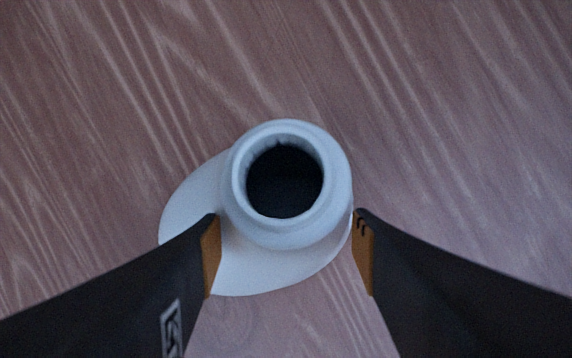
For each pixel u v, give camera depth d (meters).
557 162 0.293
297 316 0.314
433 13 0.304
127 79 0.331
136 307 0.079
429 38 0.304
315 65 0.314
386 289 0.110
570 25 0.293
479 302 0.072
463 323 0.067
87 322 0.072
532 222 0.295
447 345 0.069
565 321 0.064
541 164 0.294
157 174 0.328
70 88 0.337
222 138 0.322
